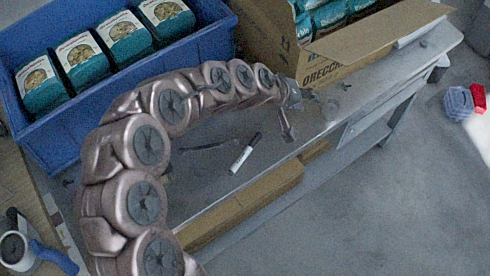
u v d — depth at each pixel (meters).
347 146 1.762
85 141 0.482
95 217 0.422
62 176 0.970
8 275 0.838
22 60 1.052
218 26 0.918
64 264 0.809
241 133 1.031
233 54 1.066
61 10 1.016
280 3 0.760
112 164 0.433
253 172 0.979
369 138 1.782
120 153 0.434
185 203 0.941
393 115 1.741
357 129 1.295
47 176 0.969
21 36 0.987
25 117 0.959
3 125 0.988
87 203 0.439
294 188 1.668
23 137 0.781
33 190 0.949
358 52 0.767
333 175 1.724
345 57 0.764
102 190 0.430
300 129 1.037
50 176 0.947
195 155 1.001
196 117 0.564
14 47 0.997
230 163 0.991
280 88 0.788
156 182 0.462
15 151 1.003
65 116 0.824
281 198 1.647
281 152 1.005
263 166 0.987
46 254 0.820
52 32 1.054
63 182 0.947
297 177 1.590
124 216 0.414
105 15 1.138
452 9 0.835
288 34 0.849
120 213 0.410
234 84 0.641
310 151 1.611
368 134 1.792
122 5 1.150
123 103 0.478
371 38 0.804
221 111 0.645
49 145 0.875
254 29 1.005
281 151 1.007
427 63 1.171
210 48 0.985
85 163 0.448
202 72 0.591
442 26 1.242
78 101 0.818
